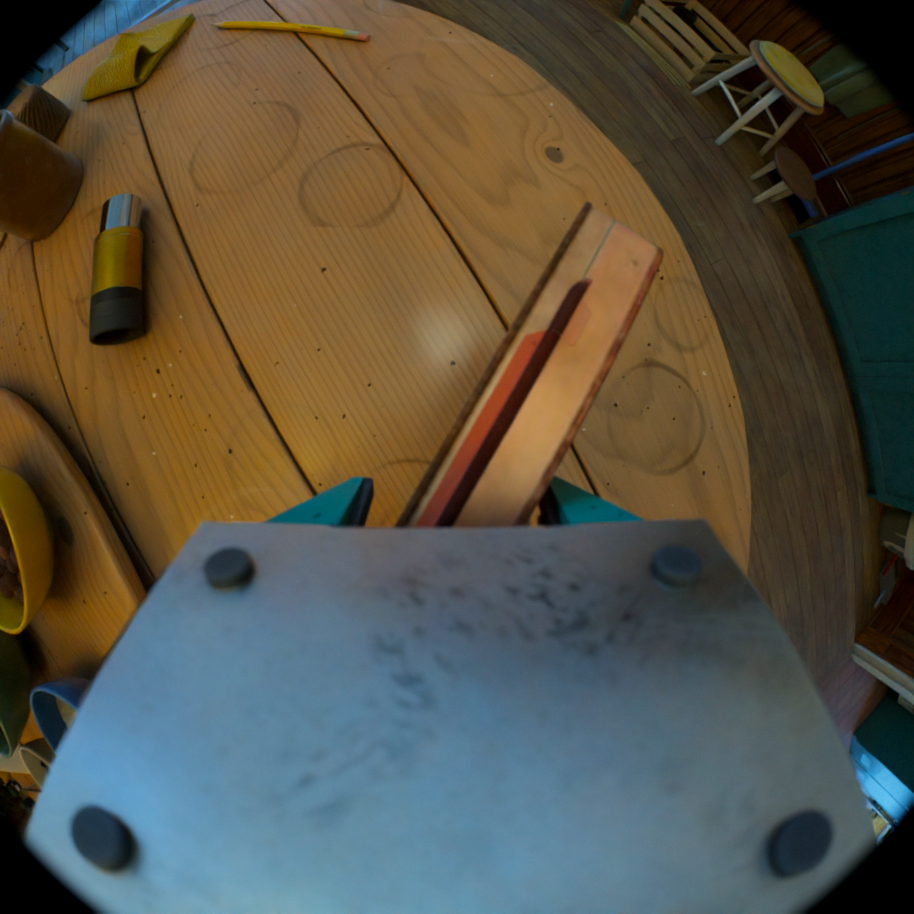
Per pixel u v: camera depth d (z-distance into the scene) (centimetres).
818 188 103.6
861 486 125.9
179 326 22.8
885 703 149.1
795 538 126.0
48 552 17.9
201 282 22.8
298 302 23.1
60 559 20.8
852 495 126.0
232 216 22.0
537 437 8.3
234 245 22.3
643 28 92.4
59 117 17.0
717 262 111.5
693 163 106.4
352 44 20.3
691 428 25.2
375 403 24.1
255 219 22.2
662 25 83.7
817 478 123.4
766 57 56.6
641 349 24.4
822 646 136.0
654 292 23.9
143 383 23.1
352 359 23.7
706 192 108.0
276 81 20.5
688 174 107.0
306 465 24.4
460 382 24.2
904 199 48.6
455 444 8.3
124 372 22.9
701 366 24.7
